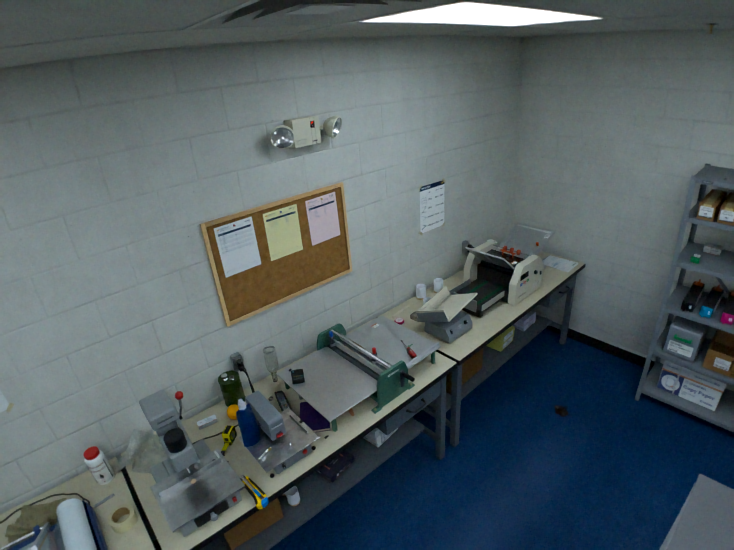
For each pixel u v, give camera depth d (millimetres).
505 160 3704
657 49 2685
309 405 2310
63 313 1762
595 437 2945
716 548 1252
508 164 3754
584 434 2984
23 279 1623
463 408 3361
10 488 1768
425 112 2883
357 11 1272
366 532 2482
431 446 3047
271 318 2522
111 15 844
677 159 2839
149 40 1375
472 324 2920
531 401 3350
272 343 2579
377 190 2795
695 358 2856
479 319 2967
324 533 2496
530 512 2488
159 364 2130
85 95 1594
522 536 2354
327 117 2383
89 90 1598
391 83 2616
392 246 3043
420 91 2797
